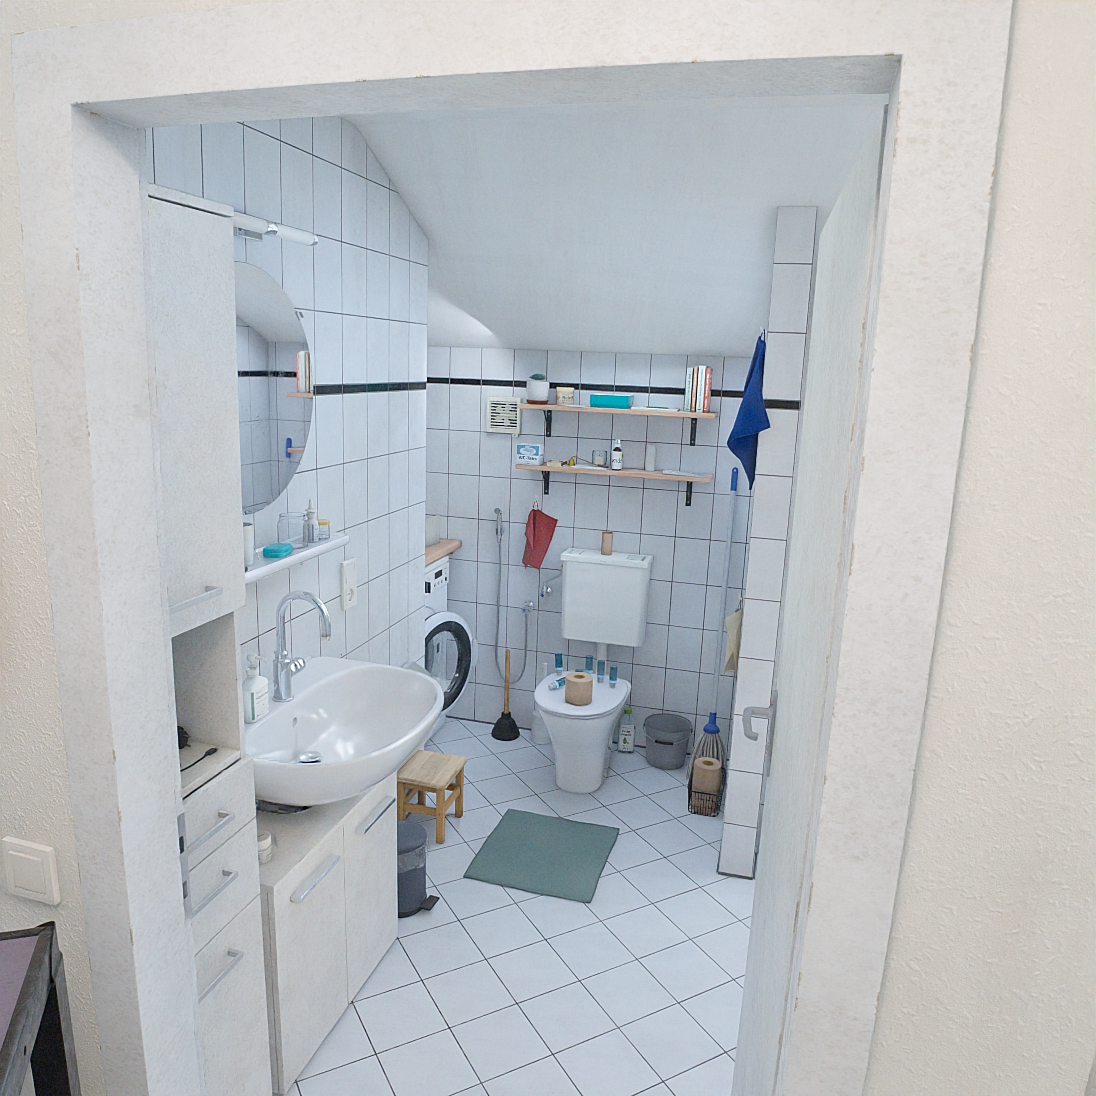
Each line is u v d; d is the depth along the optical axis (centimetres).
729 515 357.9
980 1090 81.0
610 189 255.3
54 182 88.2
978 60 63.5
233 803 157.2
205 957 152.4
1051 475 69.1
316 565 245.7
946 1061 81.4
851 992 81.2
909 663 73.8
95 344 92.8
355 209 247.4
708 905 278.8
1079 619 70.6
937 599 72.1
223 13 79.4
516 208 272.1
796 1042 83.9
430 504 400.5
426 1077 206.1
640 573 364.0
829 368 117.5
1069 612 70.7
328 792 187.8
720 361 351.9
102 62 83.9
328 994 214.8
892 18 64.6
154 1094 113.2
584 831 319.5
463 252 303.1
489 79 75.6
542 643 398.5
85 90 85.1
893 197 67.1
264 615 222.5
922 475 70.5
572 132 233.1
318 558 246.6
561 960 250.2
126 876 105.0
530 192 262.8
